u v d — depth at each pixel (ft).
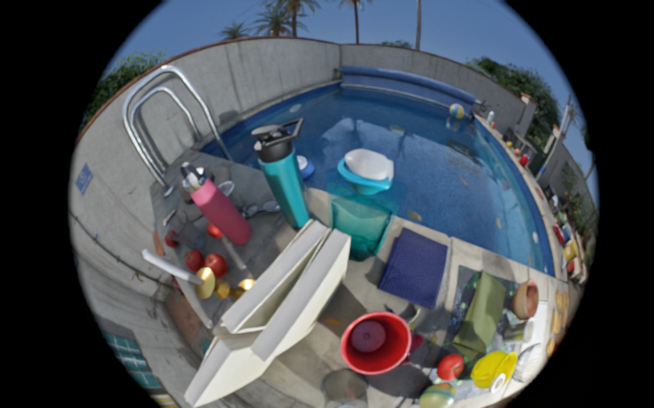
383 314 0.613
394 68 7.079
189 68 1.715
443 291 0.869
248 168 1.906
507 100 3.764
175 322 2.145
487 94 4.650
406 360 0.561
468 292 0.794
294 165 0.861
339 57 7.749
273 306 0.435
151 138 1.729
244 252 1.148
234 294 0.699
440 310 0.779
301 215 1.181
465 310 0.707
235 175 1.833
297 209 1.107
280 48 3.976
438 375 0.373
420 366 0.524
